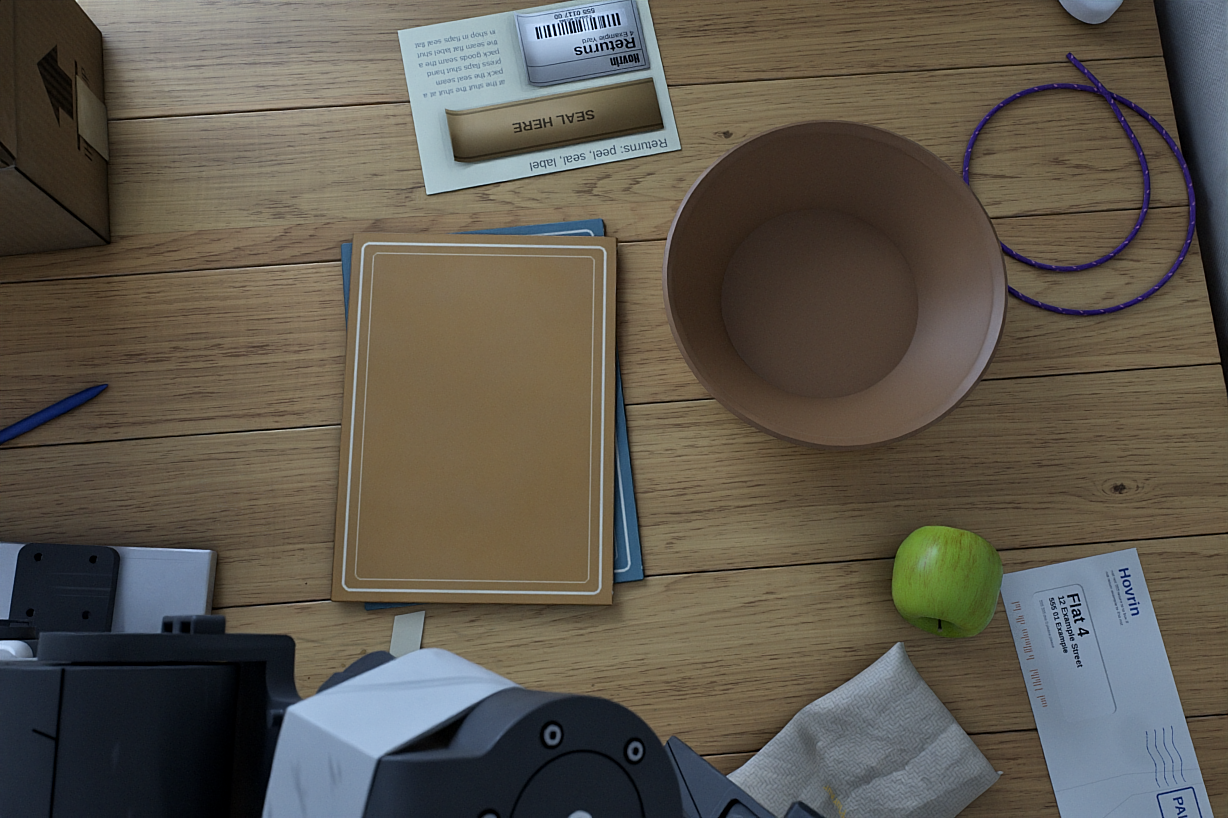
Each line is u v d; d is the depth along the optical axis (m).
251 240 0.853
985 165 0.875
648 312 0.847
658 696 0.791
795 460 0.827
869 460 0.827
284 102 0.876
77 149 0.806
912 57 0.892
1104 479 0.828
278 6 0.892
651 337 0.843
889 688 0.766
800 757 0.768
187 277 0.846
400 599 0.793
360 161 0.867
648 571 0.809
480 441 0.816
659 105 0.879
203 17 0.889
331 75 0.881
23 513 0.809
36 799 0.228
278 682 0.264
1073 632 0.803
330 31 0.889
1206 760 0.789
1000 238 0.863
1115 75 0.892
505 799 0.213
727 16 0.897
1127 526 0.821
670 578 0.808
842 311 0.841
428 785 0.205
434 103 0.877
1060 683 0.796
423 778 0.205
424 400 0.822
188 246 0.851
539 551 0.801
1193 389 0.842
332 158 0.867
